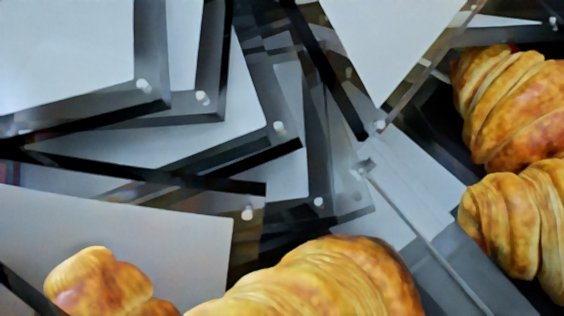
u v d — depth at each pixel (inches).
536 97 13.52
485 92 14.59
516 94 13.70
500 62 15.41
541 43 17.59
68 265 7.45
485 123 14.05
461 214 12.47
